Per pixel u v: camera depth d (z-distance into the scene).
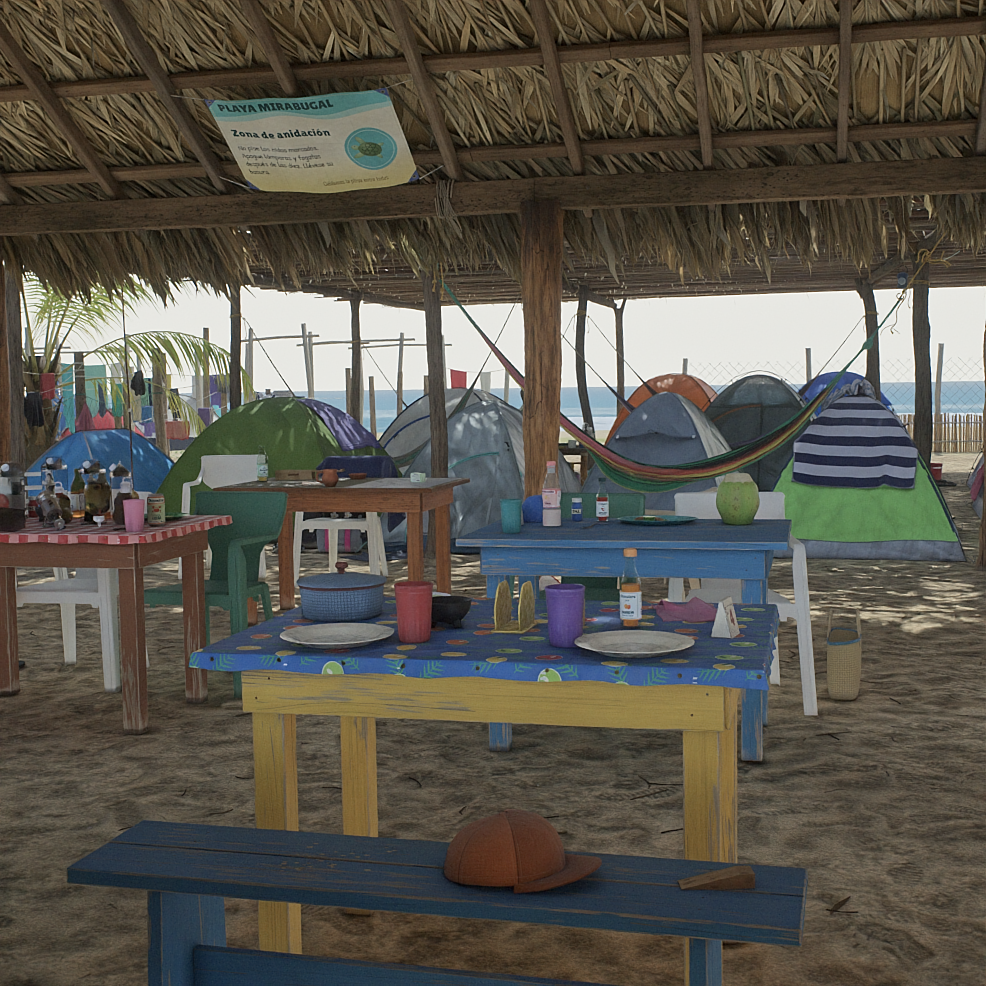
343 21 7.152
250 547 6.127
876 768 4.450
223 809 4.132
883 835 3.796
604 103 7.452
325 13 7.061
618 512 5.754
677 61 7.146
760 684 2.416
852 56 6.963
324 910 3.321
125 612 5.006
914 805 4.059
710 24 6.908
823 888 3.411
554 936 3.132
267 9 7.096
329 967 2.387
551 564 4.607
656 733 4.942
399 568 9.625
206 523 5.371
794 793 4.200
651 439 10.327
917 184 7.345
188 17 7.203
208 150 8.037
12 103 7.993
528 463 7.884
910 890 3.385
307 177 7.941
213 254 8.871
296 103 7.434
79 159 8.401
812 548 9.809
